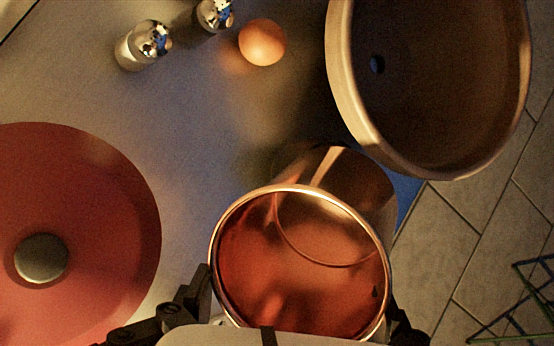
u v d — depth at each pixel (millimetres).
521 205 2241
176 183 520
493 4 600
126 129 491
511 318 2255
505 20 602
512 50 606
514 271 2243
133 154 496
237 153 552
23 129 278
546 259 2360
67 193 275
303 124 592
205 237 539
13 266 259
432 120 633
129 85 490
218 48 534
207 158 535
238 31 544
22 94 445
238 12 543
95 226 282
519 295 2270
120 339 190
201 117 529
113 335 193
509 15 595
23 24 442
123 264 295
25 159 268
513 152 2193
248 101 555
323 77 603
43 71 452
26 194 264
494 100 615
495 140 584
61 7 456
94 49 473
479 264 2122
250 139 559
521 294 2281
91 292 284
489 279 2160
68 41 461
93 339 300
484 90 623
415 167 511
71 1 460
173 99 513
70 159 280
